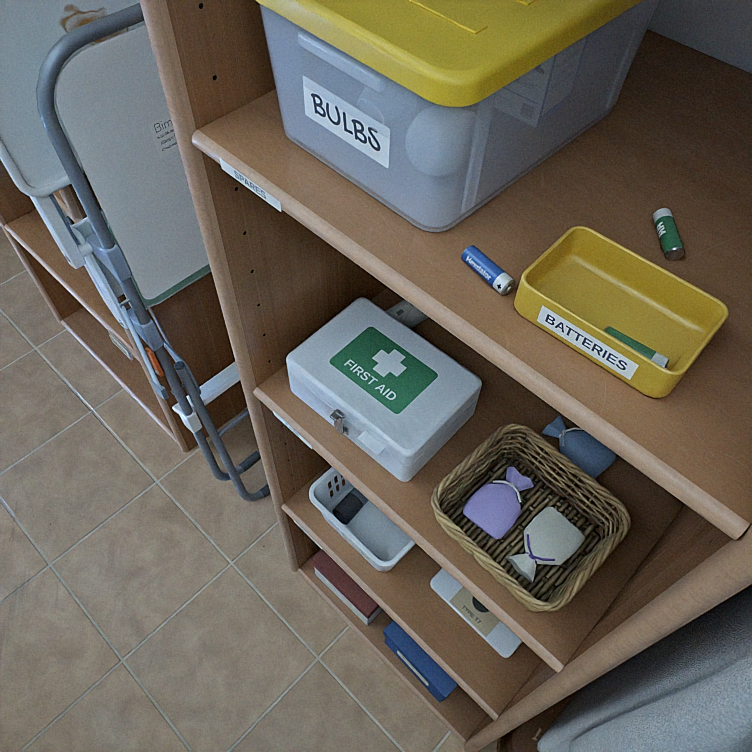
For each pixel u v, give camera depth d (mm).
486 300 505
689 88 678
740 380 467
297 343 998
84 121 945
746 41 693
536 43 443
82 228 1157
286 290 891
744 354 481
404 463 851
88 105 937
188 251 1215
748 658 475
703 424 445
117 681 1540
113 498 1803
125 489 1819
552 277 515
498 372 1010
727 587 436
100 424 1935
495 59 426
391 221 554
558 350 479
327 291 972
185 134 620
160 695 1525
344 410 877
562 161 605
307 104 547
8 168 954
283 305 908
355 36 447
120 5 965
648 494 898
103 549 1720
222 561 1709
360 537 1302
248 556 1718
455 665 1174
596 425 446
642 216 564
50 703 1511
